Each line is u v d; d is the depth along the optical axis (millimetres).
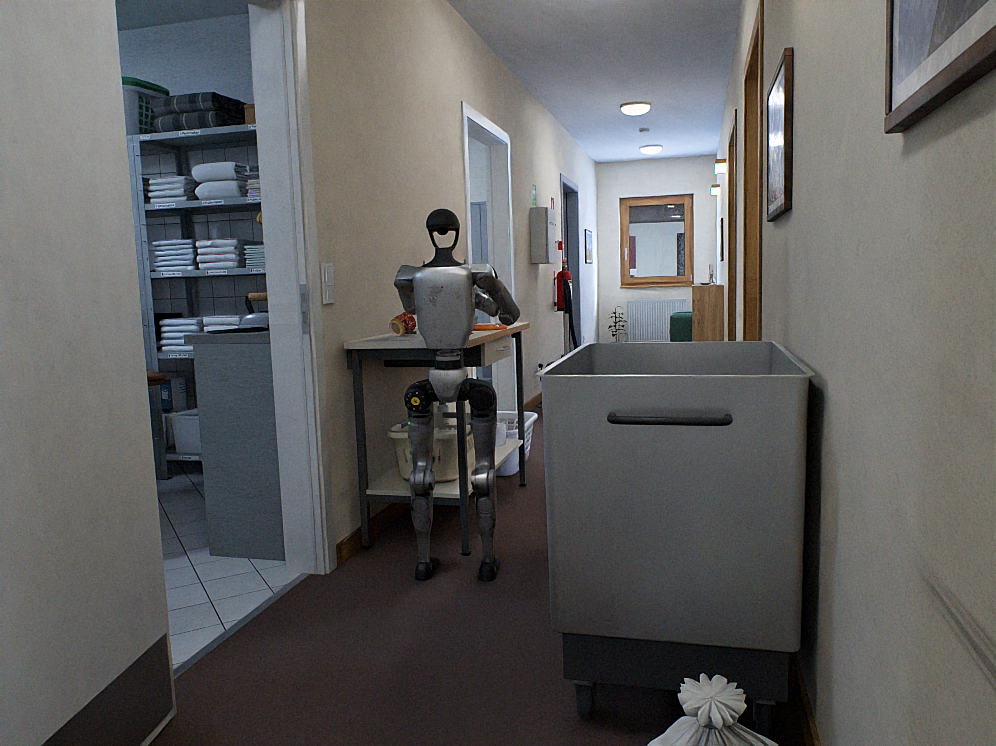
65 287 1525
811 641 1723
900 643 964
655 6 4420
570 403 1661
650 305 10384
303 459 2790
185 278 4590
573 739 1767
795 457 1557
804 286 1829
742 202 4342
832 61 1439
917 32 819
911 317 913
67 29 1547
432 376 2656
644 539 1660
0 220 1350
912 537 910
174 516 3619
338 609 2520
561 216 7735
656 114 7406
